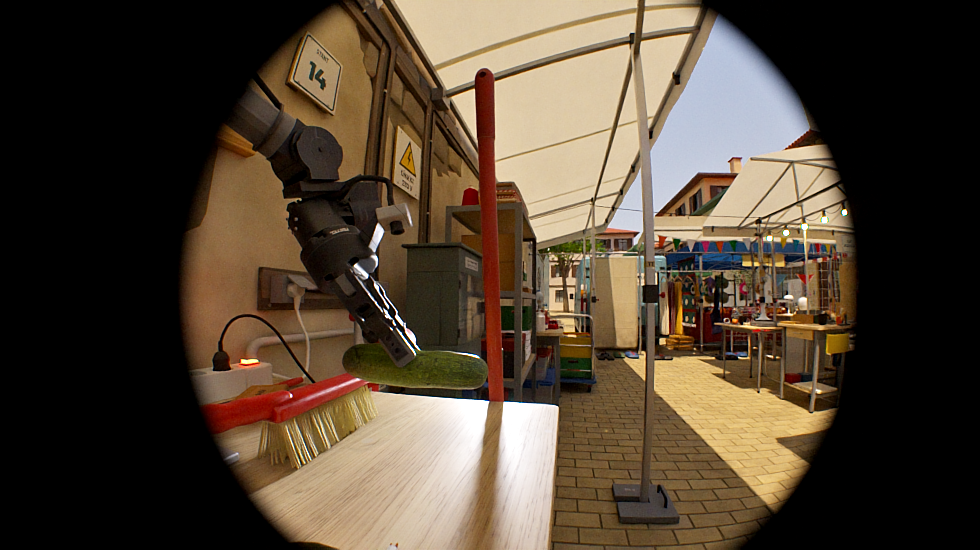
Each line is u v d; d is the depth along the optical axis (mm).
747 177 3214
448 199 1762
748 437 1869
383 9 998
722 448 1758
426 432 340
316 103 733
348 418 329
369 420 366
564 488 1444
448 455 288
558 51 1429
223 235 528
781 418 2114
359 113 940
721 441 1858
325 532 165
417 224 1389
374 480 236
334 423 304
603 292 5477
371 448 292
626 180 3480
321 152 313
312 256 301
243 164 560
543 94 1747
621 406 2670
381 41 996
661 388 3202
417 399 458
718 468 1528
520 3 1106
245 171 568
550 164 2681
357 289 274
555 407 431
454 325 1026
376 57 994
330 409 306
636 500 1295
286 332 694
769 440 1777
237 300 564
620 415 2445
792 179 3109
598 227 5515
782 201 3497
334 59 765
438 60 1321
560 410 2597
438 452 293
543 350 2707
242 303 576
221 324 524
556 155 2536
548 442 320
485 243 419
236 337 558
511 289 1508
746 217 3586
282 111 277
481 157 400
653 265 1291
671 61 1627
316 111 759
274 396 239
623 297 5428
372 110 995
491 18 1156
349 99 887
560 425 2262
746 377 3485
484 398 1638
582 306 5958
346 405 337
